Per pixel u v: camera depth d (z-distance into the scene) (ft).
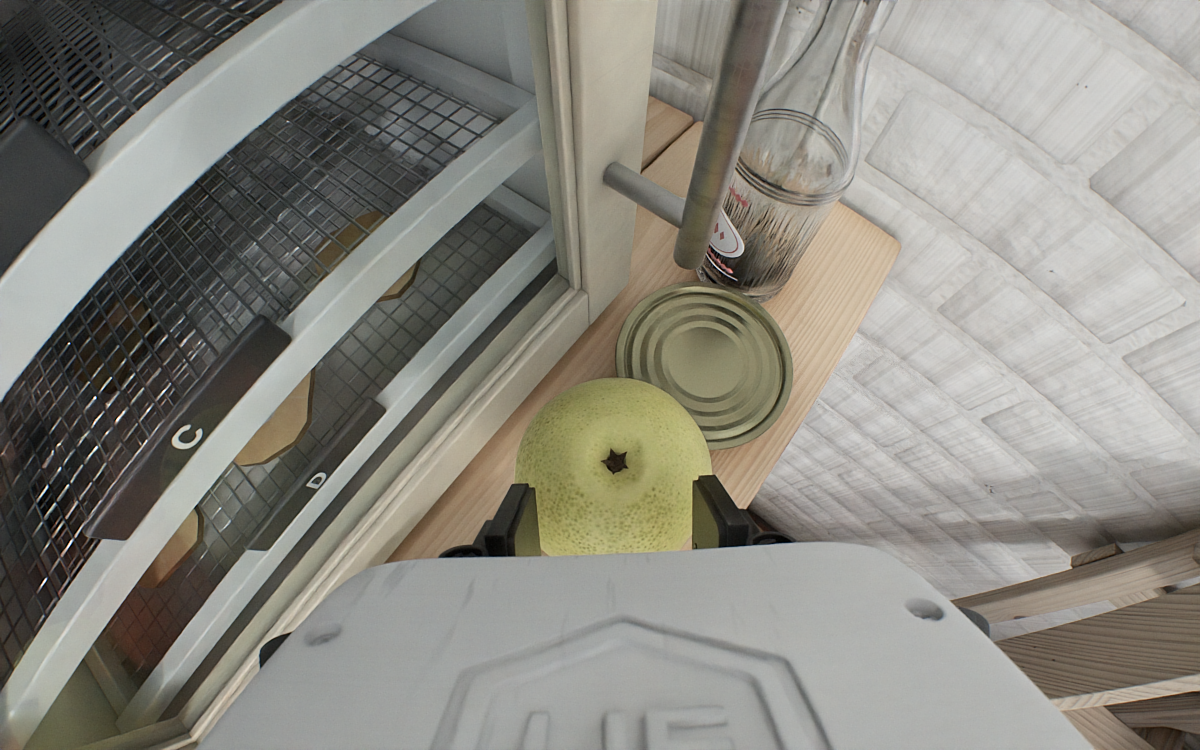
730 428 0.750
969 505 1.554
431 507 0.806
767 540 0.349
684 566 0.232
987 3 0.521
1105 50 0.447
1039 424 1.055
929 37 0.625
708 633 0.177
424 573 0.238
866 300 0.927
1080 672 0.877
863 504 2.178
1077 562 1.133
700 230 0.495
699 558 0.239
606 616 0.194
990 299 0.927
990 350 1.025
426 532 0.792
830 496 2.400
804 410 0.852
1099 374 0.822
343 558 0.616
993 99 0.626
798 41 0.794
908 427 1.514
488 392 0.692
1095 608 1.364
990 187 0.748
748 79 0.315
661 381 0.780
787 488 2.711
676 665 0.165
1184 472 0.772
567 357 0.893
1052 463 1.103
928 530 1.910
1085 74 0.490
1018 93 0.588
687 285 0.831
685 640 0.174
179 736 0.494
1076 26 0.456
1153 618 0.768
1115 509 1.014
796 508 2.884
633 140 0.533
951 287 0.996
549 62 0.368
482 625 0.191
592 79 0.392
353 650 0.176
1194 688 0.606
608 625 0.193
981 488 1.445
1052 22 0.474
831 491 2.324
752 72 0.308
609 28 0.359
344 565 0.613
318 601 0.597
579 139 0.455
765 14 0.263
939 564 2.068
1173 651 0.673
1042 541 1.373
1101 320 0.743
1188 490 0.787
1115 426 0.866
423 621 0.195
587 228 0.593
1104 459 0.959
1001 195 0.742
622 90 0.442
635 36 0.395
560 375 0.882
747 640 0.171
